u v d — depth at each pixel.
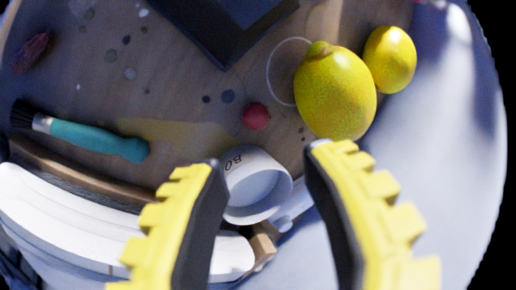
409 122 0.181
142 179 0.153
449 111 0.115
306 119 0.136
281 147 0.192
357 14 0.136
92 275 0.081
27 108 0.066
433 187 0.125
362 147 0.247
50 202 0.075
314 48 0.109
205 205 0.056
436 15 0.100
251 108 0.134
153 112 0.129
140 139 0.127
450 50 0.095
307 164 0.064
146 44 0.102
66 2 0.052
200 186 0.060
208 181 0.062
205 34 0.099
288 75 0.151
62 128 0.089
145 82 0.115
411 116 0.179
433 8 0.099
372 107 0.108
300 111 0.139
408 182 0.163
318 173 0.052
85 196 0.110
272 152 0.191
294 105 0.170
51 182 0.089
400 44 0.105
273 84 0.152
